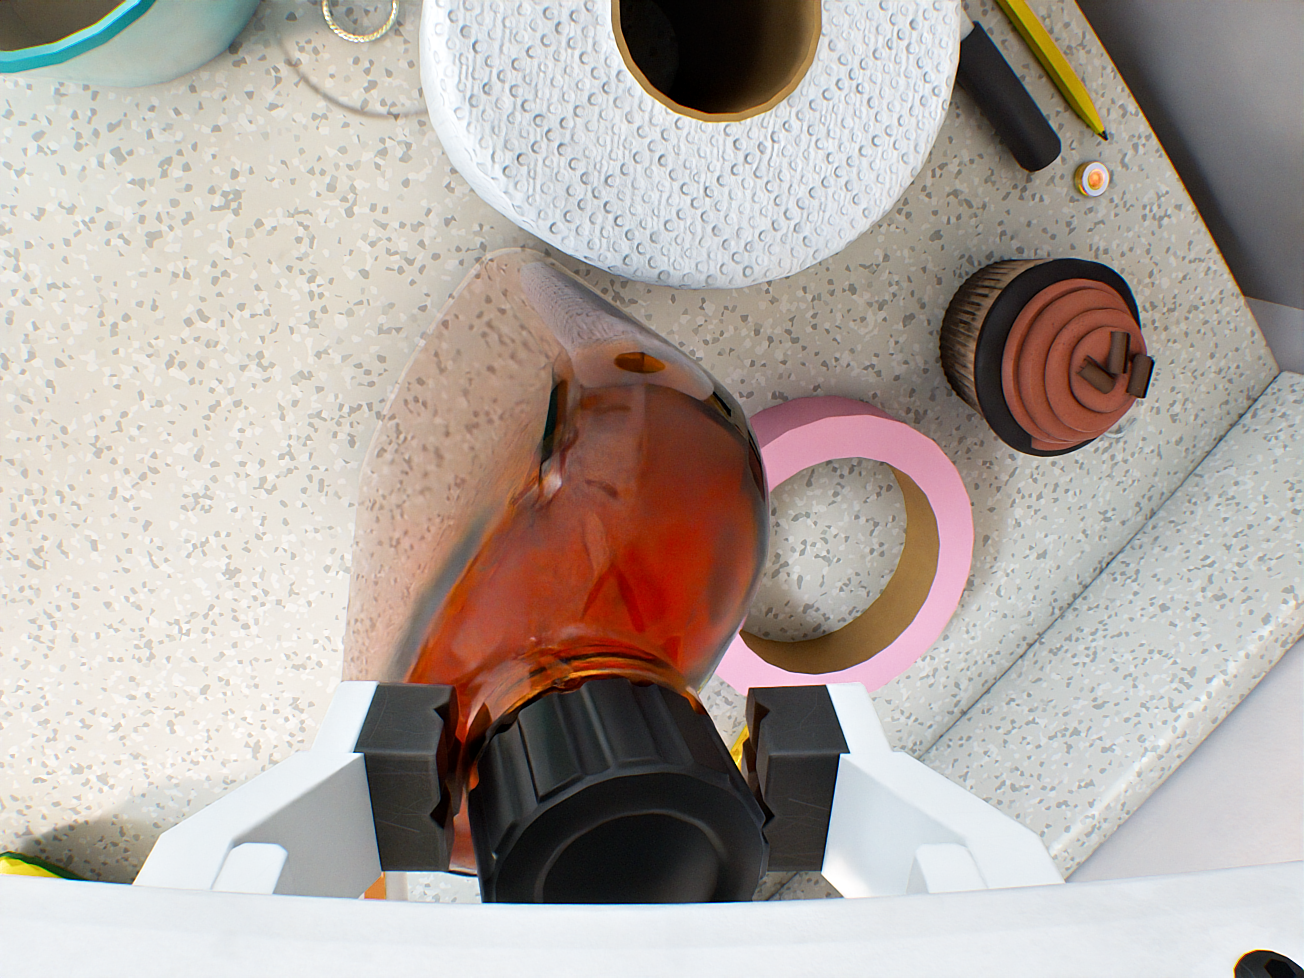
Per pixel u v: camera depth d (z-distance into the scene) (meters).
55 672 0.290
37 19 0.221
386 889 0.256
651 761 0.095
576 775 0.094
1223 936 0.068
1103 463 0.358
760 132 0.187
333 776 0.101
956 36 0.188
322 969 0.066
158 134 0.244
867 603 0.353
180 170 0.249
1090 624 0.362
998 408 0.294
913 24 0.185
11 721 0.291
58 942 0.065
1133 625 0.346
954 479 0.314
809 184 0.192
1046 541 0.364
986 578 0.362
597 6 0.171
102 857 0.317
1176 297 0.340
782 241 0.196
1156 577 0.352
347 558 0.301
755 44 0.211
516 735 0.106
